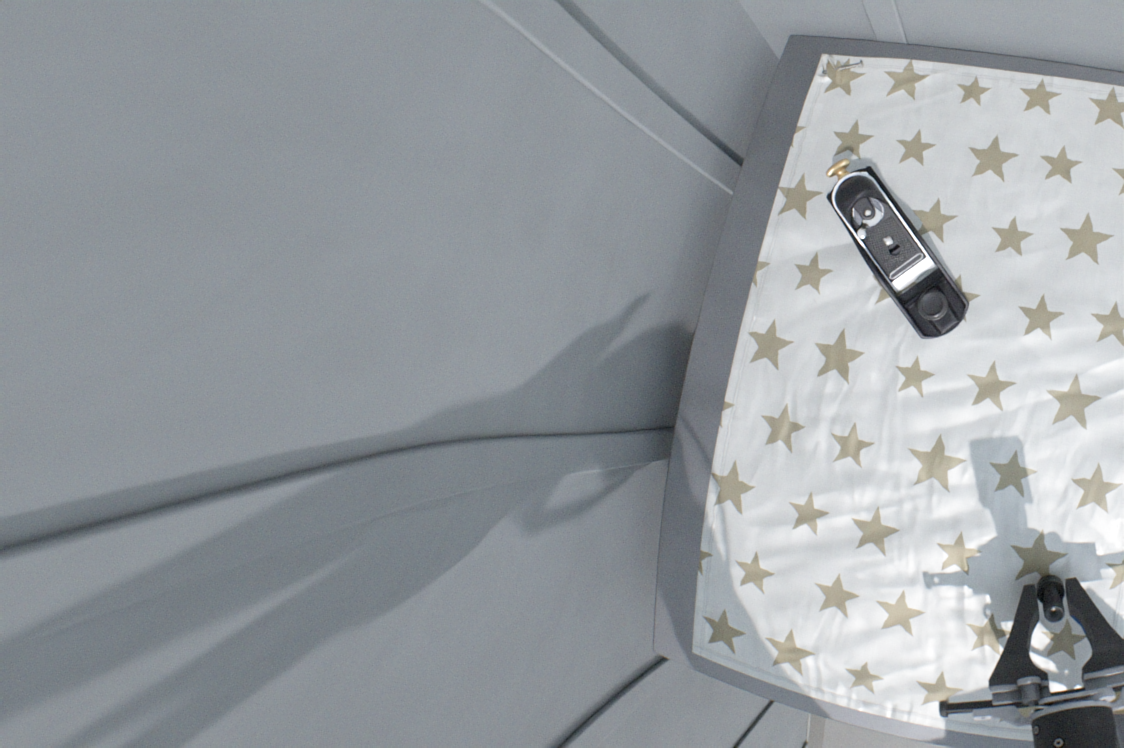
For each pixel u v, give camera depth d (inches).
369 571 7.76
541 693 11.25
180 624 6.56
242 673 7.07
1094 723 9.76
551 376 12.34
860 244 17.38
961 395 16.72
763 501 15.74
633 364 16.46
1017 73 19.99
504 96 9.48
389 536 7.89
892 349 17.15
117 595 6.07
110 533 5.91
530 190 11.03
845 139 19.30
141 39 5.54
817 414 16.57
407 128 7.31
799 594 14.87
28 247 5.36
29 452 5.62
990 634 14.55
